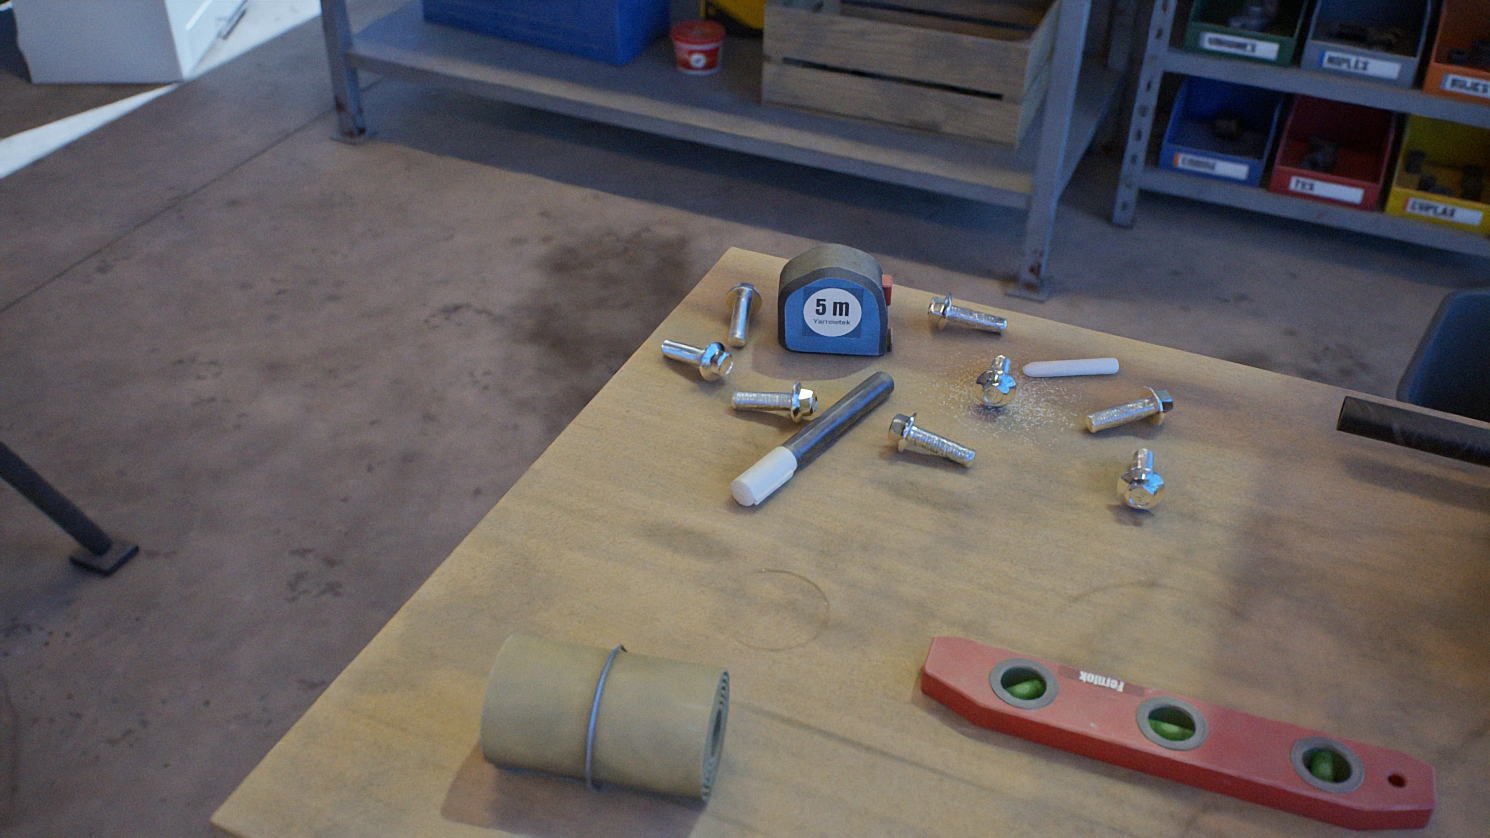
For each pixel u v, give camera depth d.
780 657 0.698
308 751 0.645
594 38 2.861
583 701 0.601
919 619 0.721
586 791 0.630
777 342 0.928
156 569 1.930
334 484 2.084
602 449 0.831
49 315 2.442
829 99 2.667
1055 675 0.670
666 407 0.867
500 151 2.996
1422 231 2.551
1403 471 0.830
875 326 0.898
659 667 0.613
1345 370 2.382
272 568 1.935
